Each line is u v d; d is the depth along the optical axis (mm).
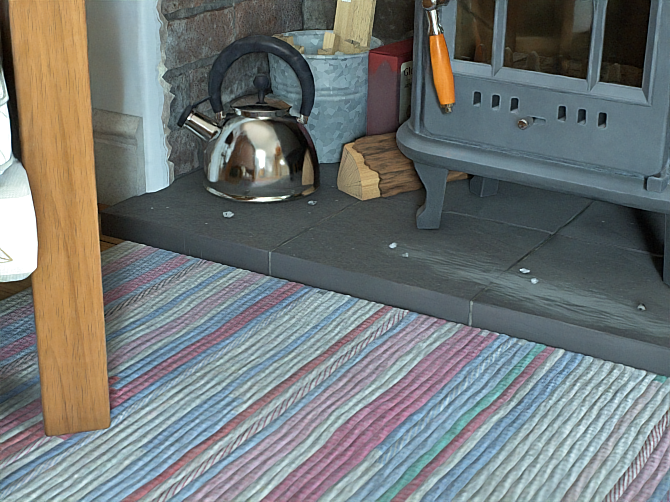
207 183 1937
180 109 1967
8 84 1454
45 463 1260
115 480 1232
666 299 1583
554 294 1590
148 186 1936
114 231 1861
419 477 1245
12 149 1228
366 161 1917
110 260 1765
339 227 1807
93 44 1899
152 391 1405
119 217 1846
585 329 1501
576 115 1558
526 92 1586
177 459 1272
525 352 1512
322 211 1869
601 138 1549
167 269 1737
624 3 1745
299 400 1392
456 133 1662
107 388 1309
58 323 1265
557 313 1538
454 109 1652
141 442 1301
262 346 1517
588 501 1211
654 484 1240
